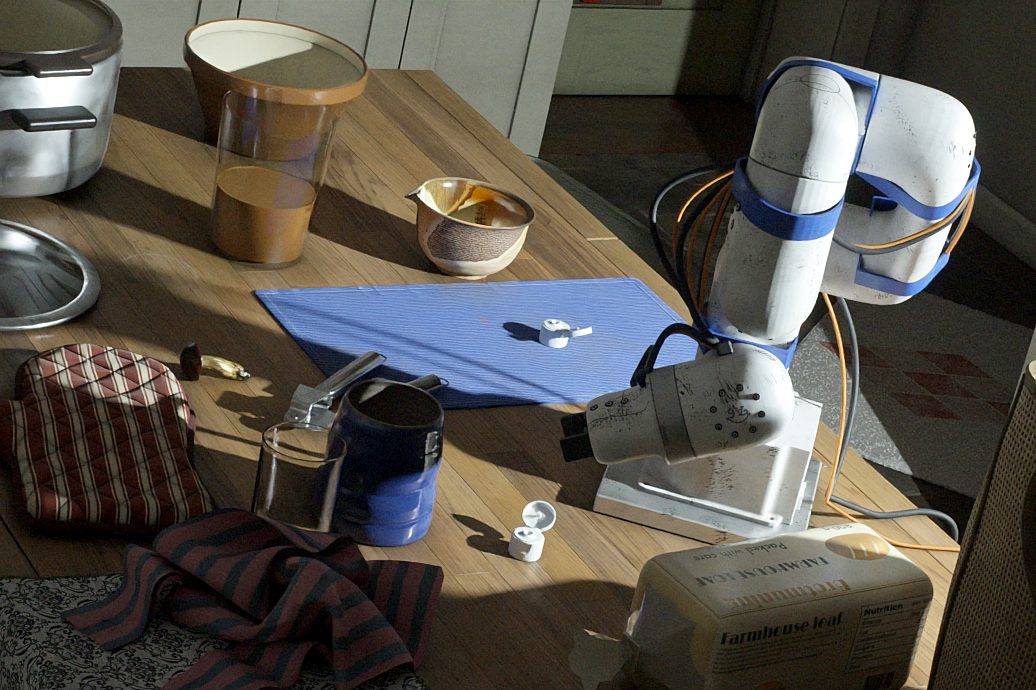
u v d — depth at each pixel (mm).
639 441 2342
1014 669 2202
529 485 2626
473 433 2694
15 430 2467
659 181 5869
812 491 2689
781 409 2335
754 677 2298
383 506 2455
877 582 2353
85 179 2972
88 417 2508
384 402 2516
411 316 2886
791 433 2613
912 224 2438
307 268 2942
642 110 6196
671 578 2299
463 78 4987
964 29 6044
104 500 2395
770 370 2333
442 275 2994
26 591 2291
